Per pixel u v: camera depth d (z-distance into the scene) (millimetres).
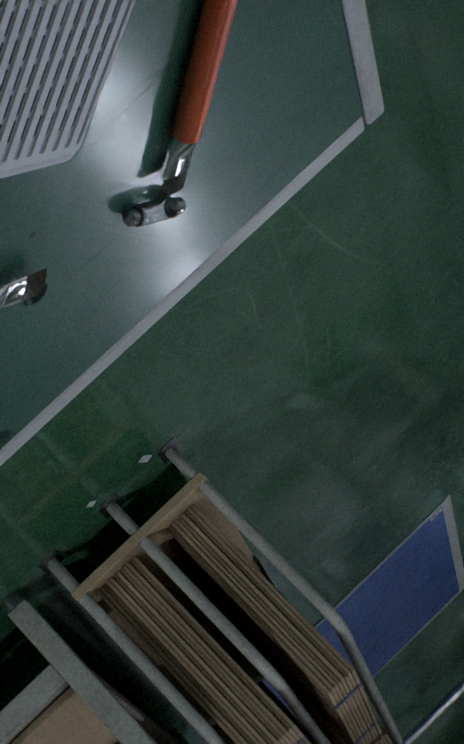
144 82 595
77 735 3021
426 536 4583
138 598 2938
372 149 2738
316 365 3198
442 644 5694
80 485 2816
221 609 3474
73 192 611
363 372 3402
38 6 474
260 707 2805
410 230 3078
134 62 583
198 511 2957
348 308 3120
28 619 2882
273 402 3171
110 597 2917
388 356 3442
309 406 3317
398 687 5661
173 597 2899
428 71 2691
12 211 592
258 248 2688
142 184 641
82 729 3018
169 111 620
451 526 4711
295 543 3836
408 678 5676
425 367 3650
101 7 495
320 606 2821
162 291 711
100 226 640
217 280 2662
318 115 703
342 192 2768
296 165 720
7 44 476
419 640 5405
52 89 507
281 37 640
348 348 3255
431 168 2956
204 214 692
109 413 2710
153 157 634
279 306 2896
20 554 2833
